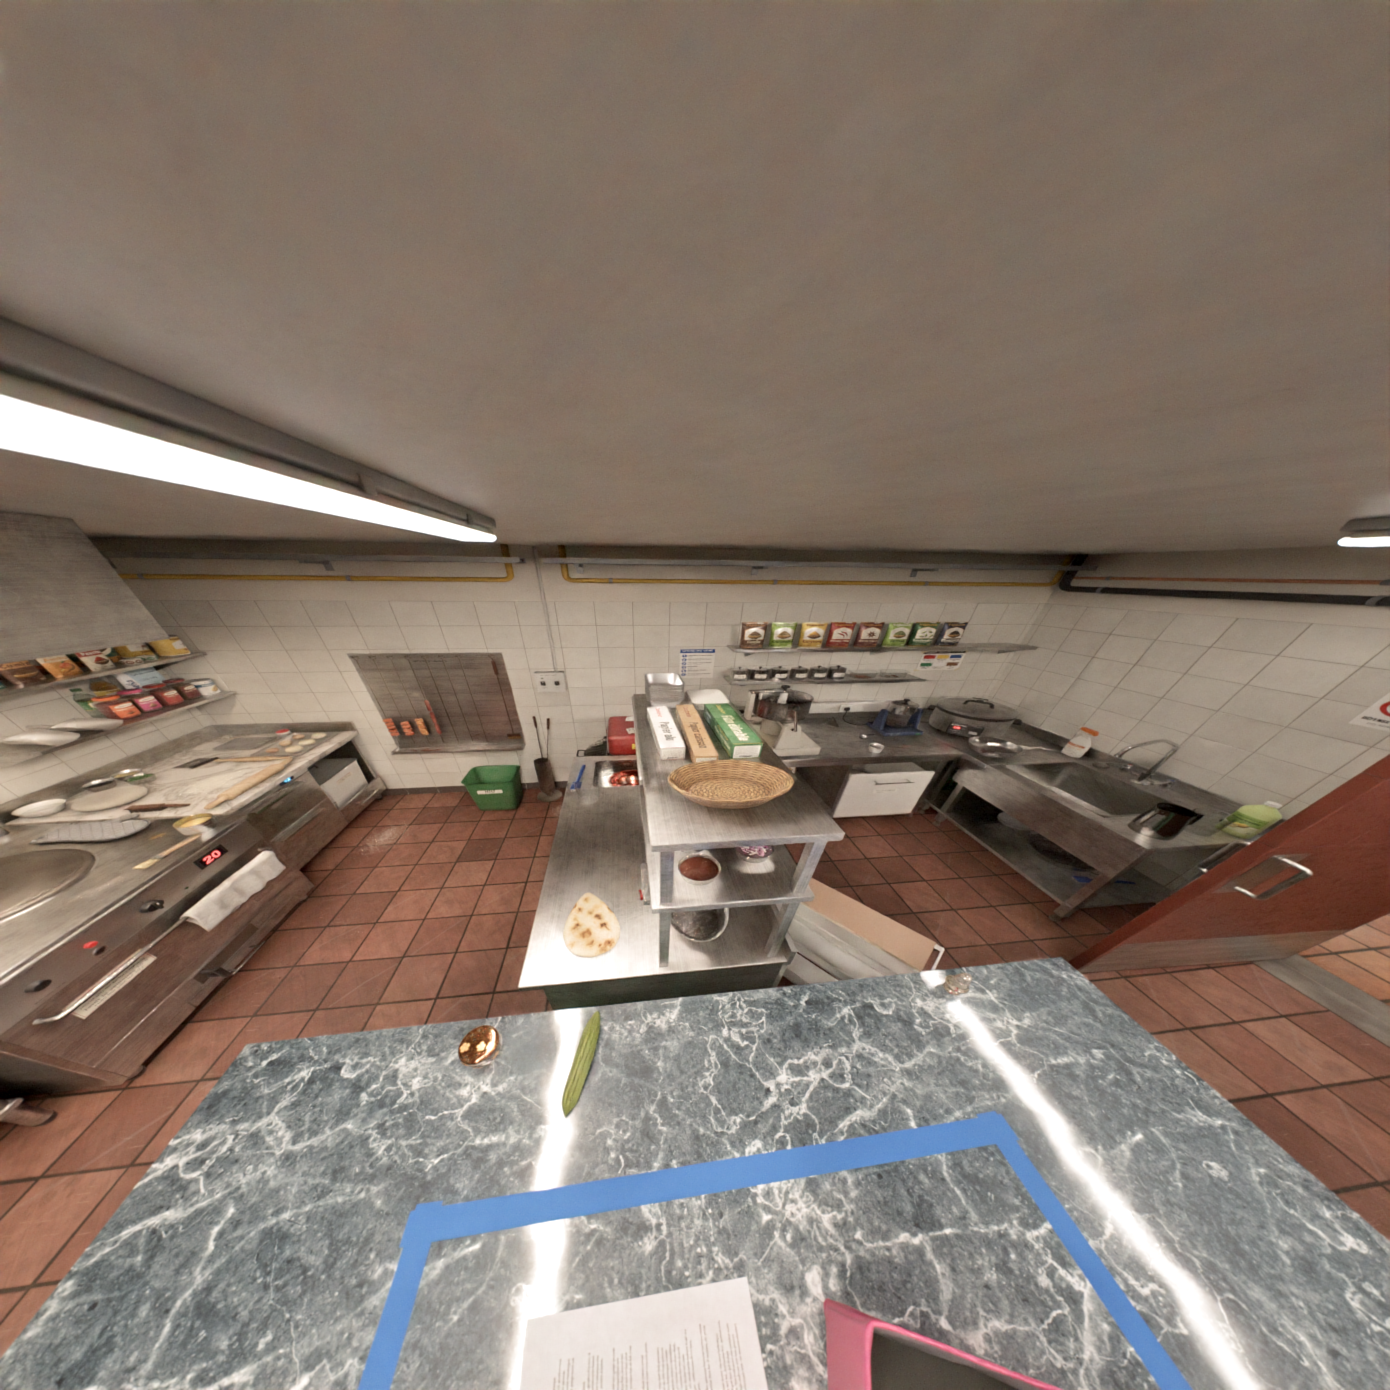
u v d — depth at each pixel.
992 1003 0.951
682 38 0.093
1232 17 0.088
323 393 0.283
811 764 2.257
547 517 0.933
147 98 0.106
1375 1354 0.525
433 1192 0.653
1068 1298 0.563
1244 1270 0.588
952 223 0.140
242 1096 0.768
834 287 0.173
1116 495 0.605
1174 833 1.529
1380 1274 0.586
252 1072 0.805
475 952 1.725
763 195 0.131
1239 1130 0.737
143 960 1.287
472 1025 0.892
